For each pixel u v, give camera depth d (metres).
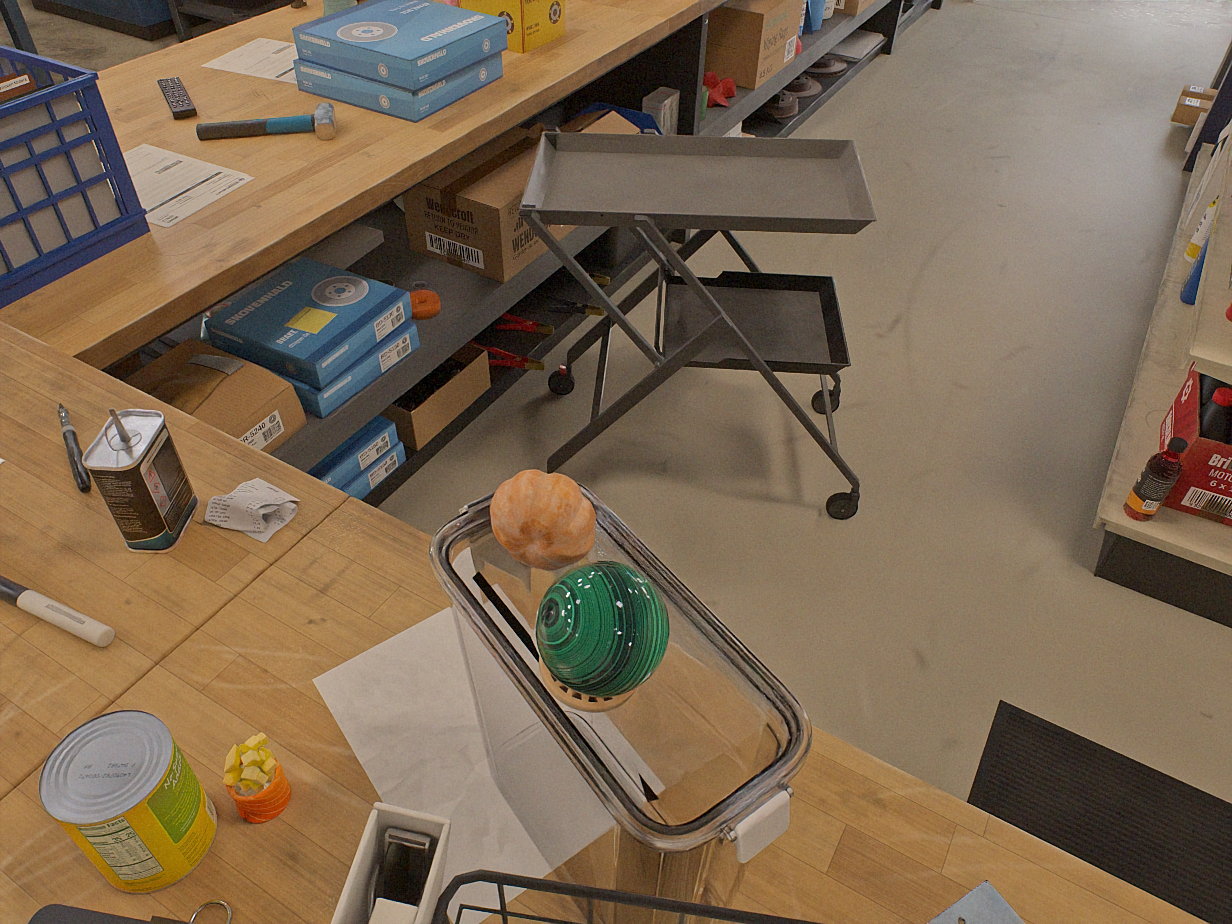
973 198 3.414
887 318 2.813
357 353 1.864
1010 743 1.738
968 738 1.754
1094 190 3.479
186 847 0.595
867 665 1.873
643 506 2.200
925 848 0.629
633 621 0.409
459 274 2.251
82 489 0.858
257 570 0.802
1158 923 0.595
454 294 2.184
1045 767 1.703
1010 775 1.690
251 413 1.679
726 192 1.842
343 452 2.016
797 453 2.349
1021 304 2.883
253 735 0.631
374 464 2.084
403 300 1.946
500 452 2.334
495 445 2.354
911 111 4.018
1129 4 5.220
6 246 1.353
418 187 2.184
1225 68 3.934
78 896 0.597
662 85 2.813
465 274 2.251
